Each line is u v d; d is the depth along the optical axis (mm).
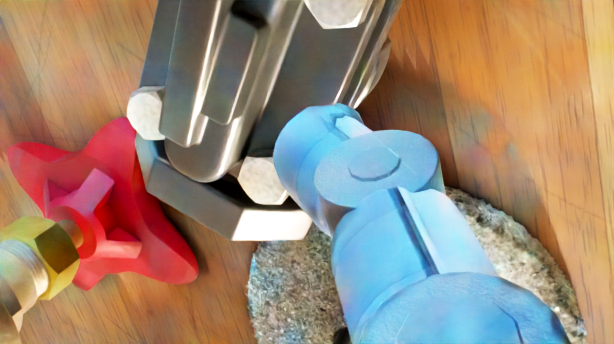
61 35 234
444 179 199
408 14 181
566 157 181
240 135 140
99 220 238
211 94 128
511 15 170
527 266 189
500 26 173
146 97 150
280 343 243
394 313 62
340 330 230
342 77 134
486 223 188
